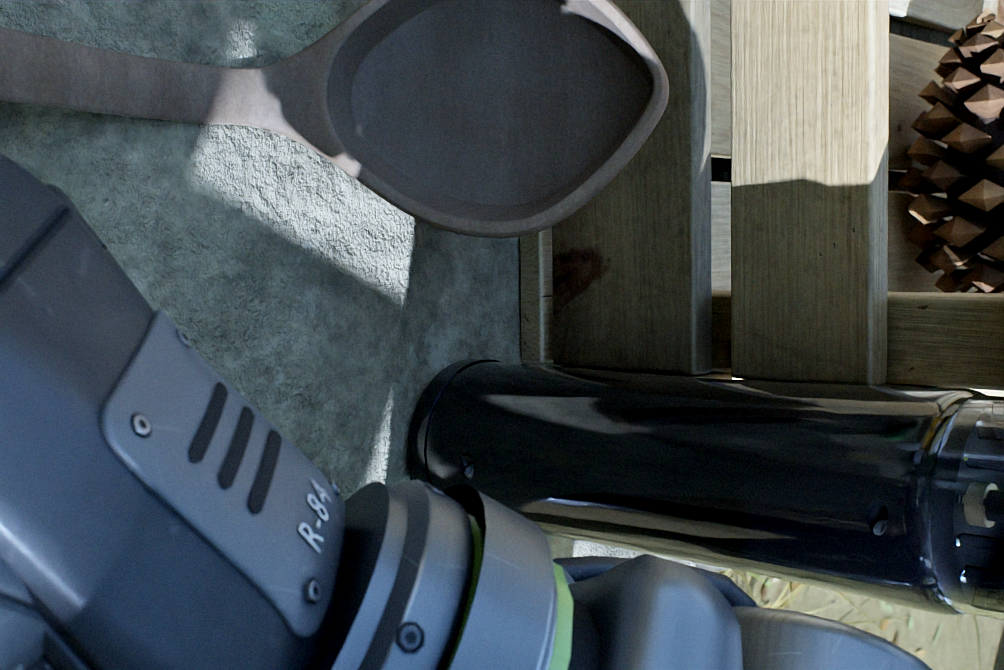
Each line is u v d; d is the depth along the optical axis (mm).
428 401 376
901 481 271
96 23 301
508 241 409
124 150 308
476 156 343
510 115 342
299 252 347
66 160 297
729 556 310
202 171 324
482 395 366
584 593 195
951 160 562
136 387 153
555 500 342
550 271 409
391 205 372
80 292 157
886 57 328
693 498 308
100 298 160
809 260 338
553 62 339
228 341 332
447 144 344
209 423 162
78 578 142
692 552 319
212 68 322
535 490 346
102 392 149
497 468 354
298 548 162
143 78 304
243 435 167
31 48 272
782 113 341
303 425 351
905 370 335
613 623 181
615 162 324
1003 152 531
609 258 386
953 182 546
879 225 328
